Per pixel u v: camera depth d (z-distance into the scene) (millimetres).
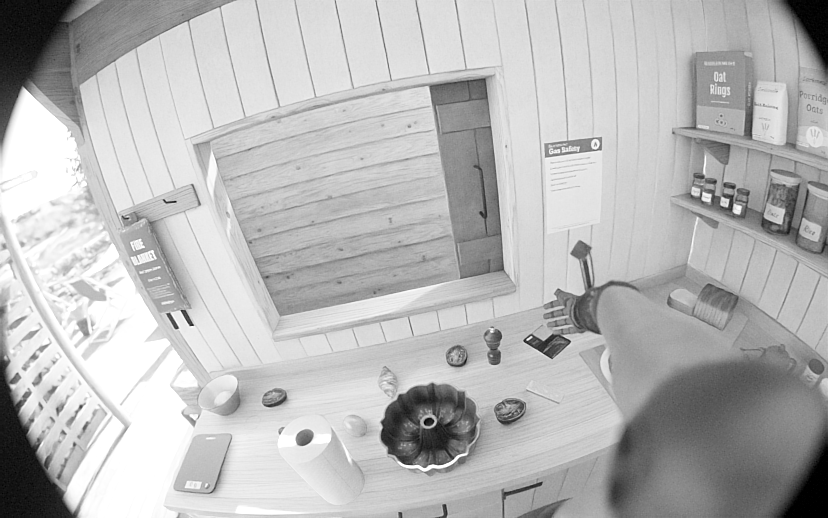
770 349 553
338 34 653
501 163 890
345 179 1570
